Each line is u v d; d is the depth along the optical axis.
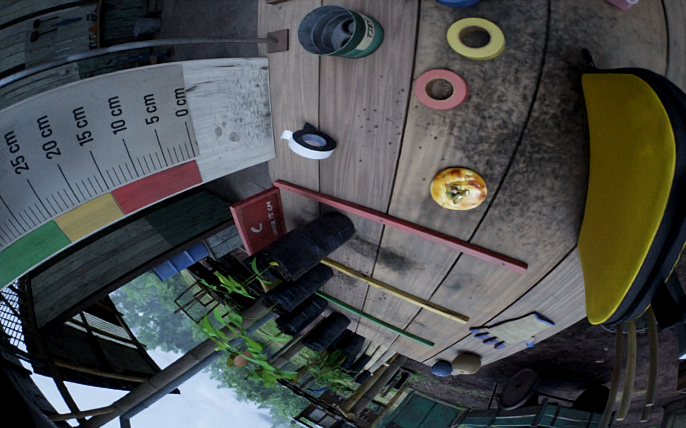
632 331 0.128
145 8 1.194
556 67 0.162
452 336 0.574
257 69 0.353
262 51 0.350
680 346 0.149
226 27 1.151
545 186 0.258
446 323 0.551
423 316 0.586
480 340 0.519
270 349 12.171
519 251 0.334
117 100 0.213
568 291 0.310
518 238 0.323
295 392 1.071
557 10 0.107
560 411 0.865
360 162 0.406
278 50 0.328
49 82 1.024
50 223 0.203
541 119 0.213
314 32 0.247
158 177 0.327
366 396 0.979
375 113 0.332
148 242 1.938
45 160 0.169
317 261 0.446
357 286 0.667
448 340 0.597
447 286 0.471
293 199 0.578
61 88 0.139
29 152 0.144
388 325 0.709
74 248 1.742
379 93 0.307
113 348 2.099
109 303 2.999
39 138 0.149
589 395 1.126
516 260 0.344
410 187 0.382
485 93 0.232
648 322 0.133
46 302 1.124
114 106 0.215
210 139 0.370
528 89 0.200
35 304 1.064
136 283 27.369
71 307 1.172
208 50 1.382
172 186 0.355
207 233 2.123
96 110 0.197
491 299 0.423
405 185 0.385
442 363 0.680
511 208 0.305
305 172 0.496
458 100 0.239
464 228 0.371
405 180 0.380
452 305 0.498
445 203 0.345
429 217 0.397
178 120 0.305
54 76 1.028
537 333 0.397
